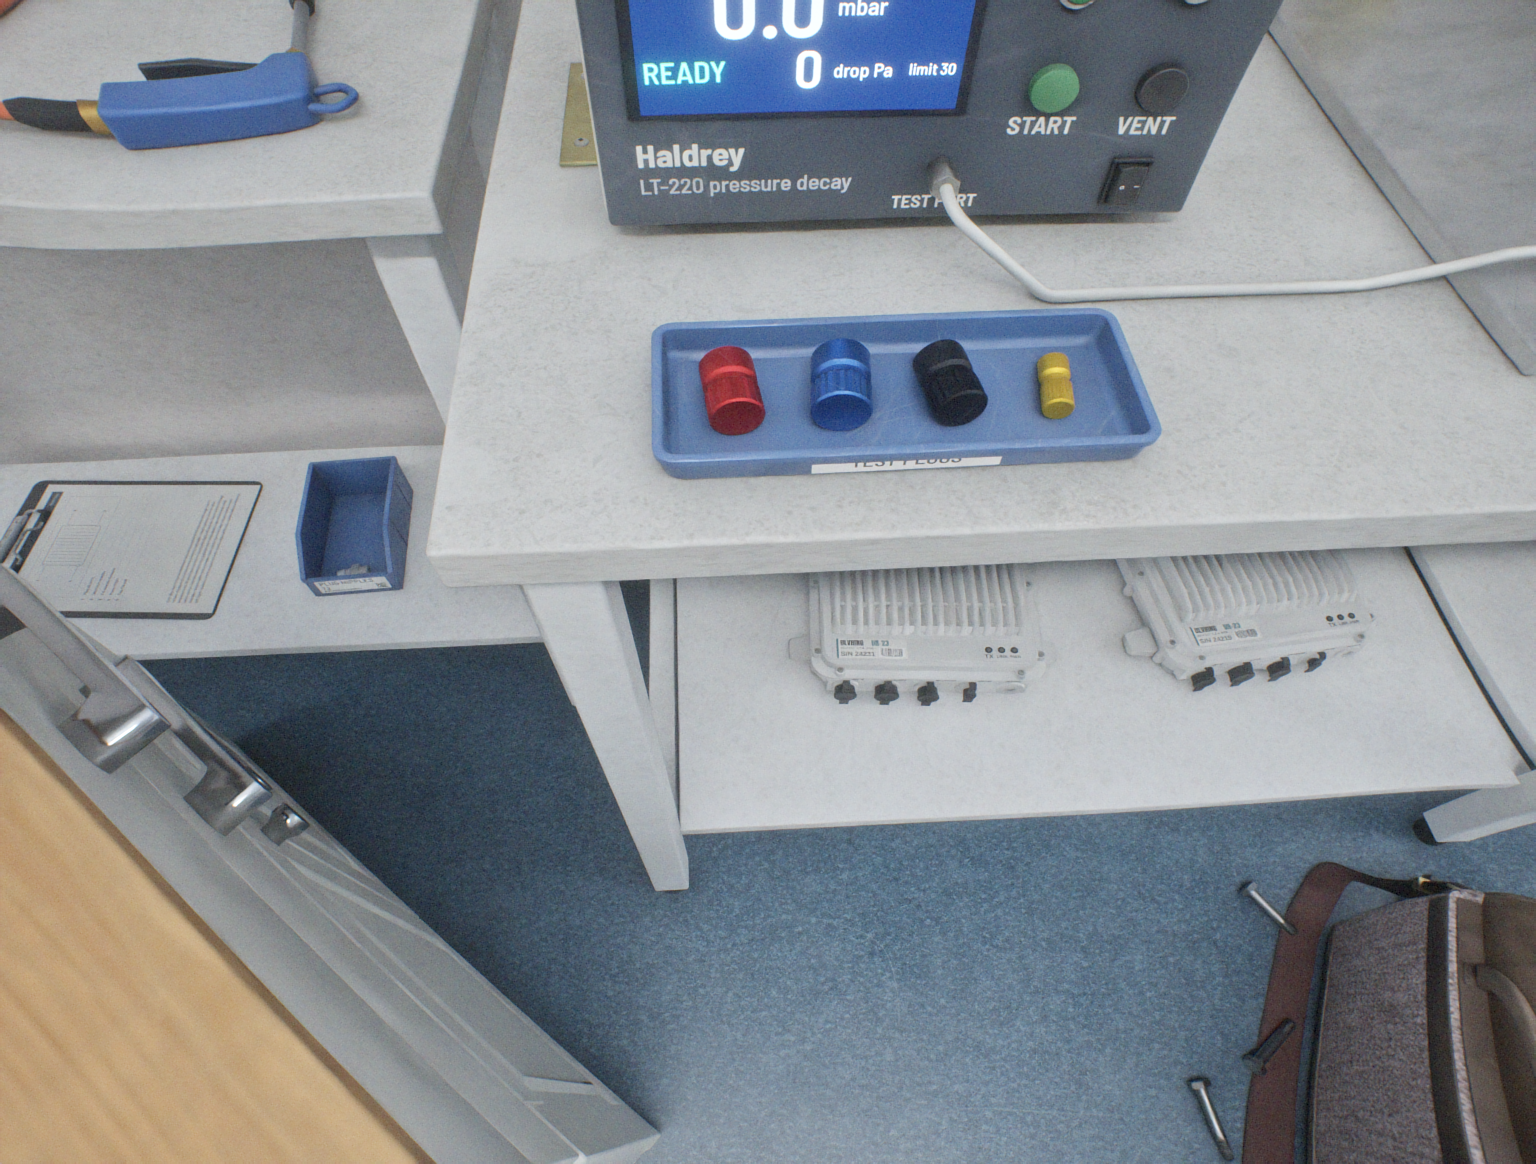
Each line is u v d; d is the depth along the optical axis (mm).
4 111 520
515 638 1104
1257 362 437
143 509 1202
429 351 652
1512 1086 807
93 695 478
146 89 524
